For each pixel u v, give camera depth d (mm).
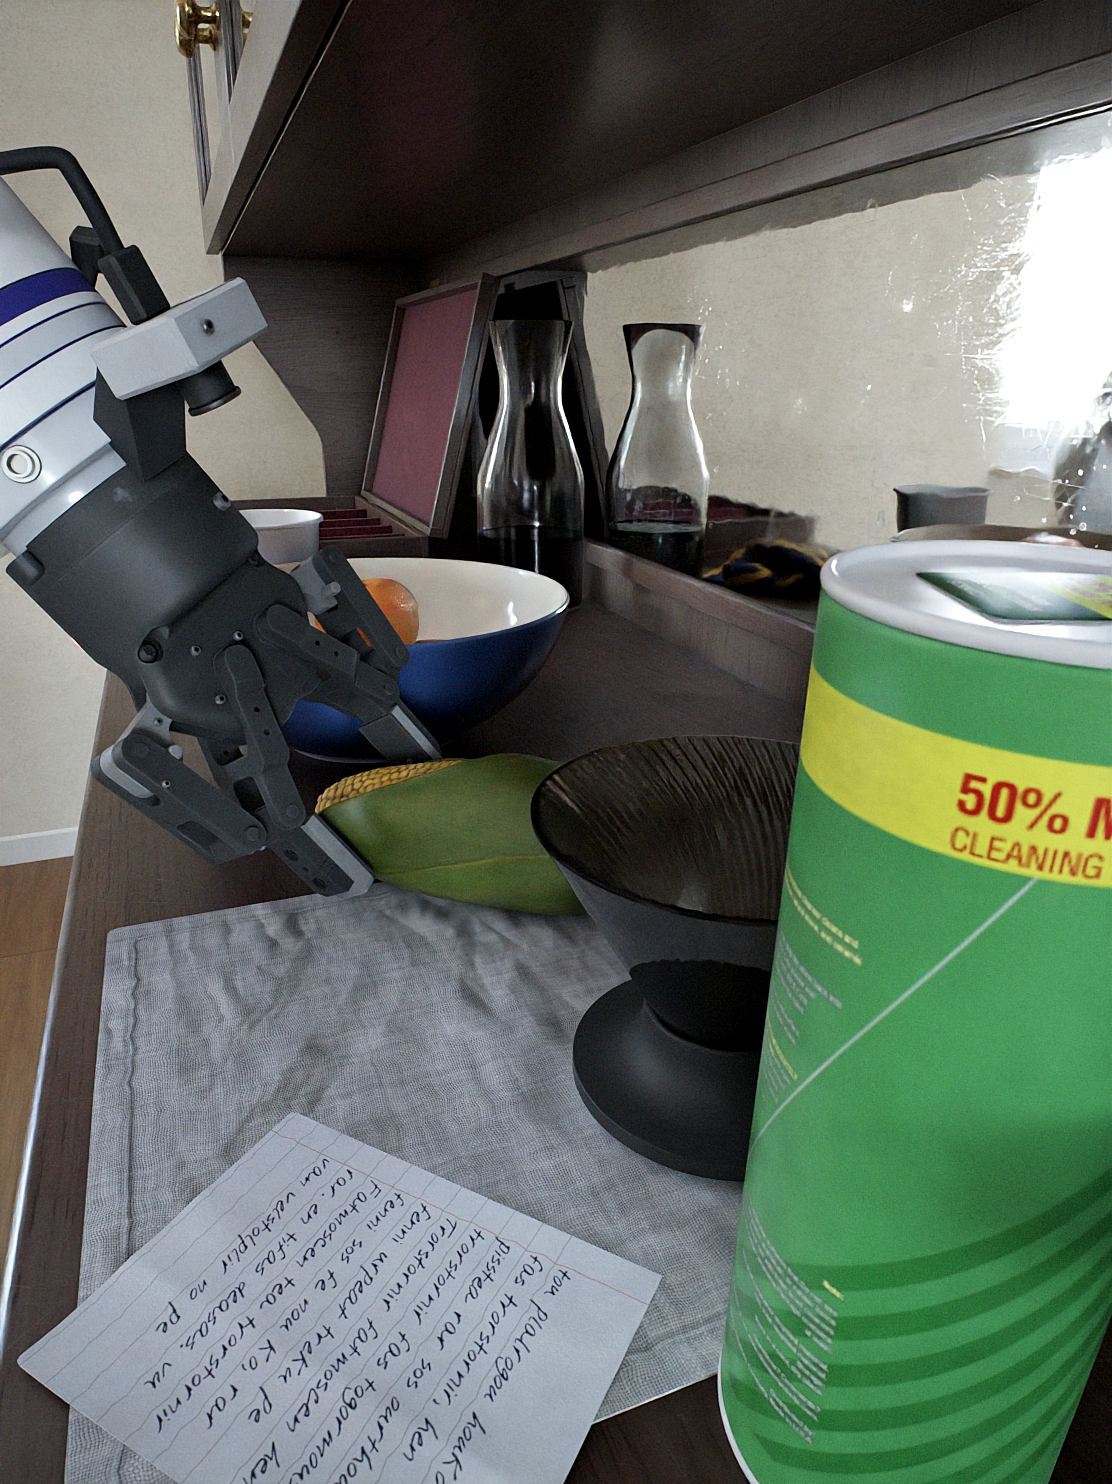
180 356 254
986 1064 125
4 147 1776
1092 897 113
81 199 244
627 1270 230
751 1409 180
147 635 322
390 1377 204
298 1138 269
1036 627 118
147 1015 321
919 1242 139
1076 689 105
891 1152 137
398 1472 186
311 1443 191
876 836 126
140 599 310
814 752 138
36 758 2175
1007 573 146
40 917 2012
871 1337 150
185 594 314
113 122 1825
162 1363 206
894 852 124
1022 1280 137
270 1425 194
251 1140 269
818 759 137
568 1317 217
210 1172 258
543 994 334
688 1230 241
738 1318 183
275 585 368
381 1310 219
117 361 263
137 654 319
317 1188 252
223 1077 293
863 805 127
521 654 495
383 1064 299
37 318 281
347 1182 254
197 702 330
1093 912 114
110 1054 302
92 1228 240
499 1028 317
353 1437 192
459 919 380
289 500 1326
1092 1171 129
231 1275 227
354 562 659
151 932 369
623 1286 226
